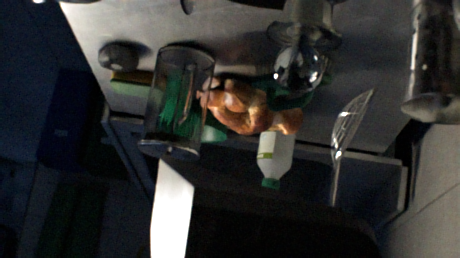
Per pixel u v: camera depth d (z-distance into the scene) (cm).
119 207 420.7
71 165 422.3
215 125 149.1
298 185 228.2
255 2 89.7
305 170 228.8
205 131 160.9
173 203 13.3
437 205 136.5
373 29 100.7
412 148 167.9
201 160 230.4
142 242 415.1
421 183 153.0
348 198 204.9
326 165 192.8
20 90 465.2
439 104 94.8
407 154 172.5
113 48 125.2
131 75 137.1
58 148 395.8
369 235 10.6
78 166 422.2
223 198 10.8
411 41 91.0
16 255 411.6
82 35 125.5
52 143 396.7
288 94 137.4
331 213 10.8
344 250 10.6
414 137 167.6
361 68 119.8
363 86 127.3
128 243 414.9
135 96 153.5
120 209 420.4
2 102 499.4
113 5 106.9
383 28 99.9
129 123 166.8
